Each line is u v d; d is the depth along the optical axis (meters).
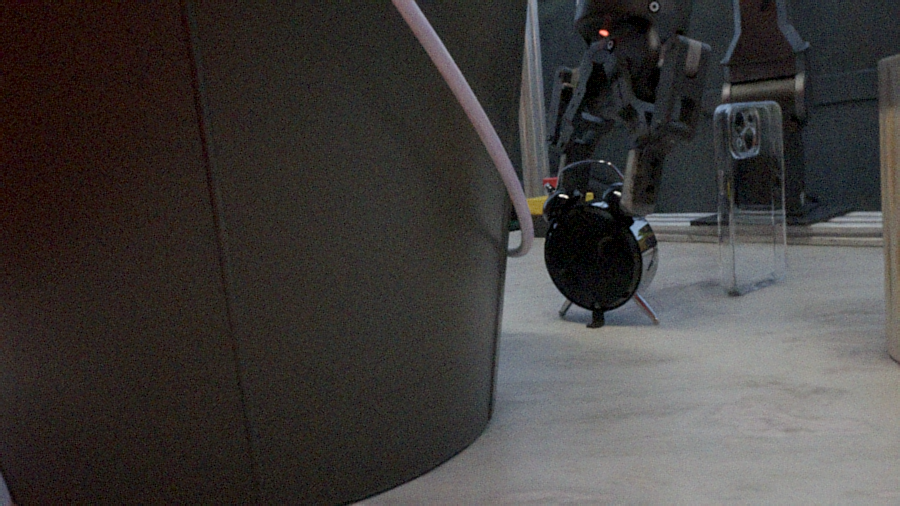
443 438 0.294
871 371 0.358
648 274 0.479
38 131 0.217
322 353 0.250
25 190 0.223
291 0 0.218
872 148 1.340
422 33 0.206
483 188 0.289
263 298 0.237
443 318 0.280
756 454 0.279
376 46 0.235
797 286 0.559
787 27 0.757
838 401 0.324
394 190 0.251
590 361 0.419
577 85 0.536
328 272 0.244
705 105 1.555
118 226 0.224
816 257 0.670
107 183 0.220
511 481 0.277
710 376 0.373
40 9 0.206
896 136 0.345
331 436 0.259
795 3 1.394
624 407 0.342
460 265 0.283
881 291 0.518
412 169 0.254
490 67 0.279
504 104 0.296
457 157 0.270
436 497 0.270
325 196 0.237
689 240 0.838
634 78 0.463
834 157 1.389
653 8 0.455
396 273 0.259
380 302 0.257
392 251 0.255
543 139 1.116
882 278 0.558
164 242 0.226
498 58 0.284
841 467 0.262
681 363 0.399
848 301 0.499
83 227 0.225
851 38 1.337
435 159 0.261
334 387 0.255
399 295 0.261
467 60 0.265
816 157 1.412
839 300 0.504
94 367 0.239
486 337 0.313
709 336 0.446
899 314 0.359
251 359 0.242
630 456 0.288
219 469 0.250
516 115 0.320
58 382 0.244
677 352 0.420
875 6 1.299
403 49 0.241
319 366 0.251
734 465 0.272
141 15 0.208
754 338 0.433
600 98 0.494
